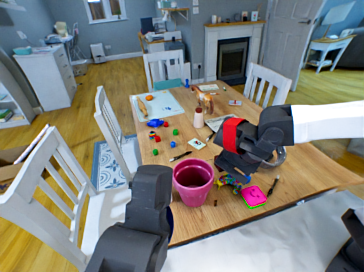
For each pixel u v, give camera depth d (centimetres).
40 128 267.4
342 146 197.5
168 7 346.4
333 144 200.8
